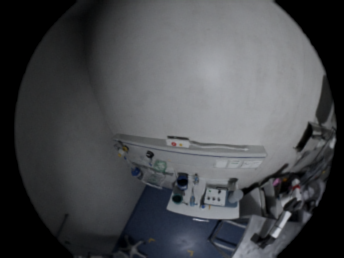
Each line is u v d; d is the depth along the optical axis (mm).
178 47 282
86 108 548
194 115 463
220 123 440
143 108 538
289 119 236
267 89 242
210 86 351
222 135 477
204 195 690
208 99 390
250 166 423
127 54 342
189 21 188
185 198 700
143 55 336
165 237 715
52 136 236
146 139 671
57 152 271
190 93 401
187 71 342
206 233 696
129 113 604
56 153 260
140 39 280
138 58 350
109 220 577
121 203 876
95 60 387
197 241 604
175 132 574
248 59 213
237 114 377
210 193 649
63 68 213
